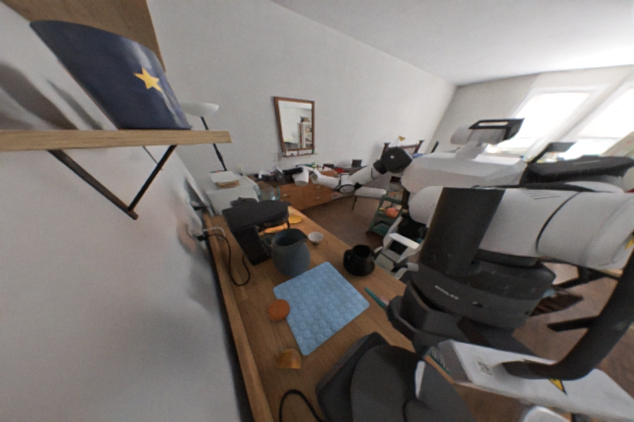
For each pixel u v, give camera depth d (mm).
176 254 349
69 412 97
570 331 988
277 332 396
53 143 135
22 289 106
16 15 264
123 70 143
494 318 122
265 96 1576
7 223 116
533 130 3304
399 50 1984
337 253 651
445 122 4052
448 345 114
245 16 1197
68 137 137
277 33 1354
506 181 380
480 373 97
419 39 1748
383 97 2484
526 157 3608
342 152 2694
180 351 209
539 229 97
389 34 1654
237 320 383
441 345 121
